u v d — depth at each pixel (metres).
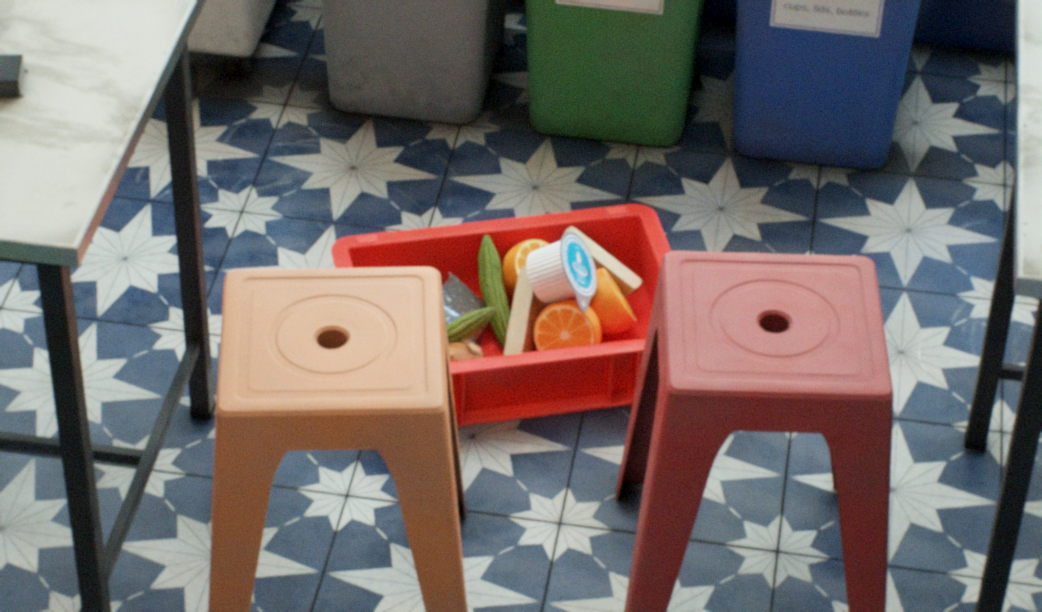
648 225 3.735
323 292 3.058
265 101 4.147
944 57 4.284
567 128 4.068
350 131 4.085
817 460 3.492
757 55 3.906
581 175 4.002
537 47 3.971
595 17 3.909
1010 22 4.261
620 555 3.341
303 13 4.357
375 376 2.939
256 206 3.924
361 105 4.108
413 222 3.899
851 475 2.997
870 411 2.940
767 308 3.052
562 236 3.585
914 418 3.564
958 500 3.435
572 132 4.072
